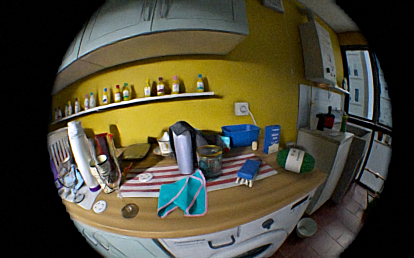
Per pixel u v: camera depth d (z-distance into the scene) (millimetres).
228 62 736
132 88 611
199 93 649
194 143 453
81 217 125
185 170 413
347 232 443
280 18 726
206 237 261
